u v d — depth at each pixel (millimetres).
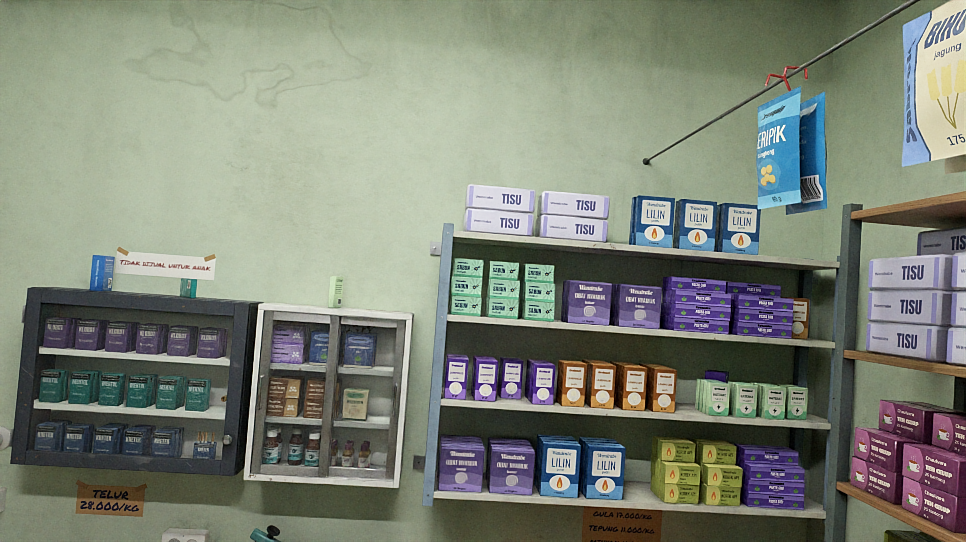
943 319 1196
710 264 2053
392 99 1999
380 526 1957
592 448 1796
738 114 2075
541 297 1800
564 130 2033
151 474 1916
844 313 1435
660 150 2053
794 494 1832
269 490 1938
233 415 1786
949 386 1533
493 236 1782
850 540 1839
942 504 1152
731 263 1996
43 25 1933
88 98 1935
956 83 764
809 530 2034
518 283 1797
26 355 1753
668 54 2064
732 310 1878
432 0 2017
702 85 2069
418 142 2000
